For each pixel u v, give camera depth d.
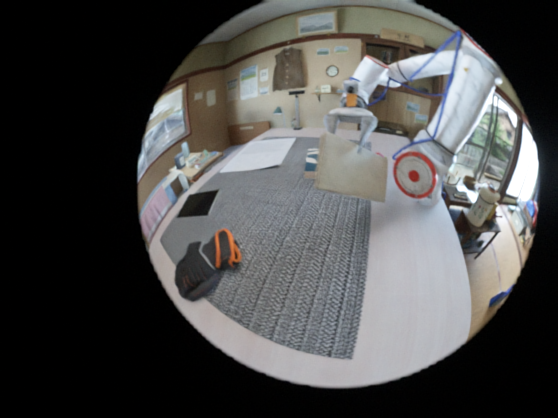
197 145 1.432
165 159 0.886
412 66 0.327
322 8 0.775
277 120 1.813
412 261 0.320
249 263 0.299
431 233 0.385
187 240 0.298
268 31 1.016
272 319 0.199
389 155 0.799
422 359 0.096
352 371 0.107
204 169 0.864
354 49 1.157
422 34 0.810
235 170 0.647
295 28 1.015
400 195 0.527
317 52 1.231
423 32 0.782
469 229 0.861
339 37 1.067
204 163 0.903
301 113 1.715
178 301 0.108
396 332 0.181
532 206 0.693
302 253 0.341
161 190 0.345
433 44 0.853
